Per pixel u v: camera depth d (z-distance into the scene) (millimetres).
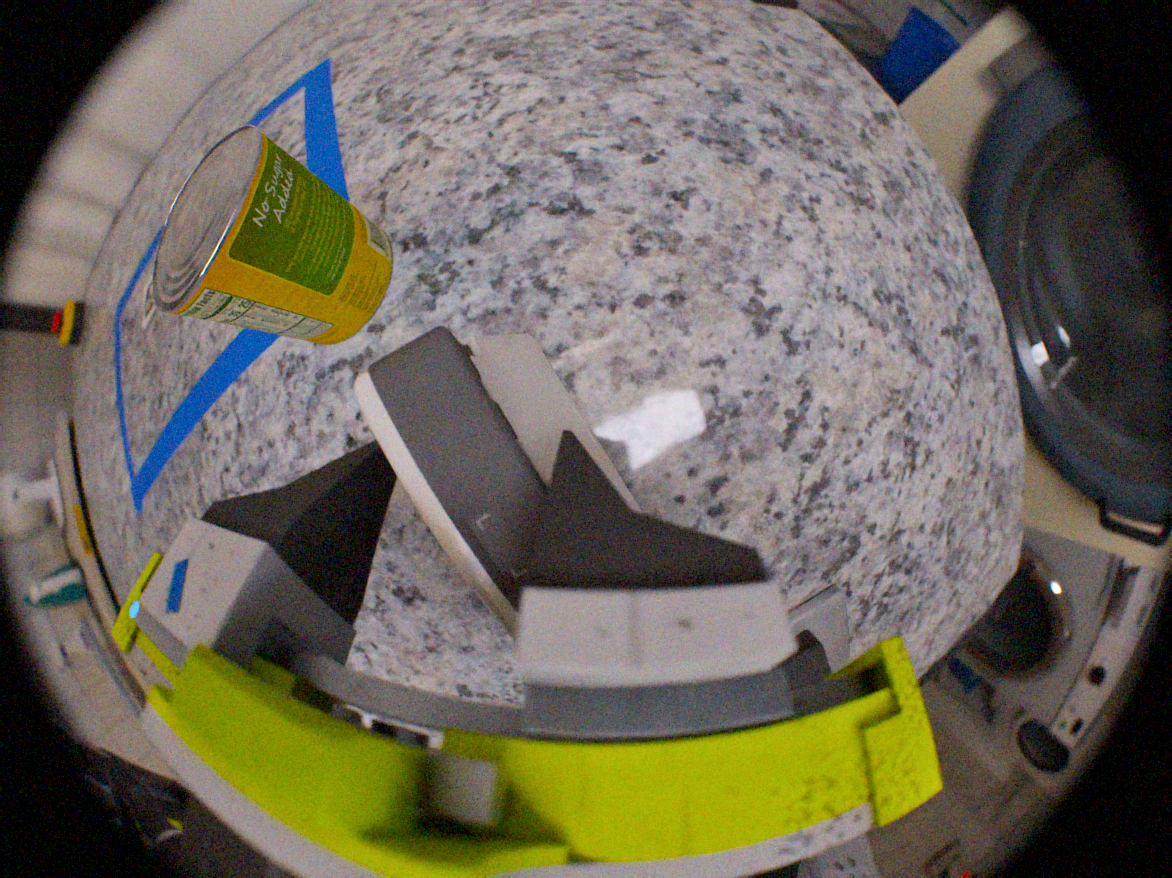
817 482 160
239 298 79
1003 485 156
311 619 56
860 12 342
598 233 153
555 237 154
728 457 160
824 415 157
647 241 153
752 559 51
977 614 166
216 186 55
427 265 156
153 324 161
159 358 164
